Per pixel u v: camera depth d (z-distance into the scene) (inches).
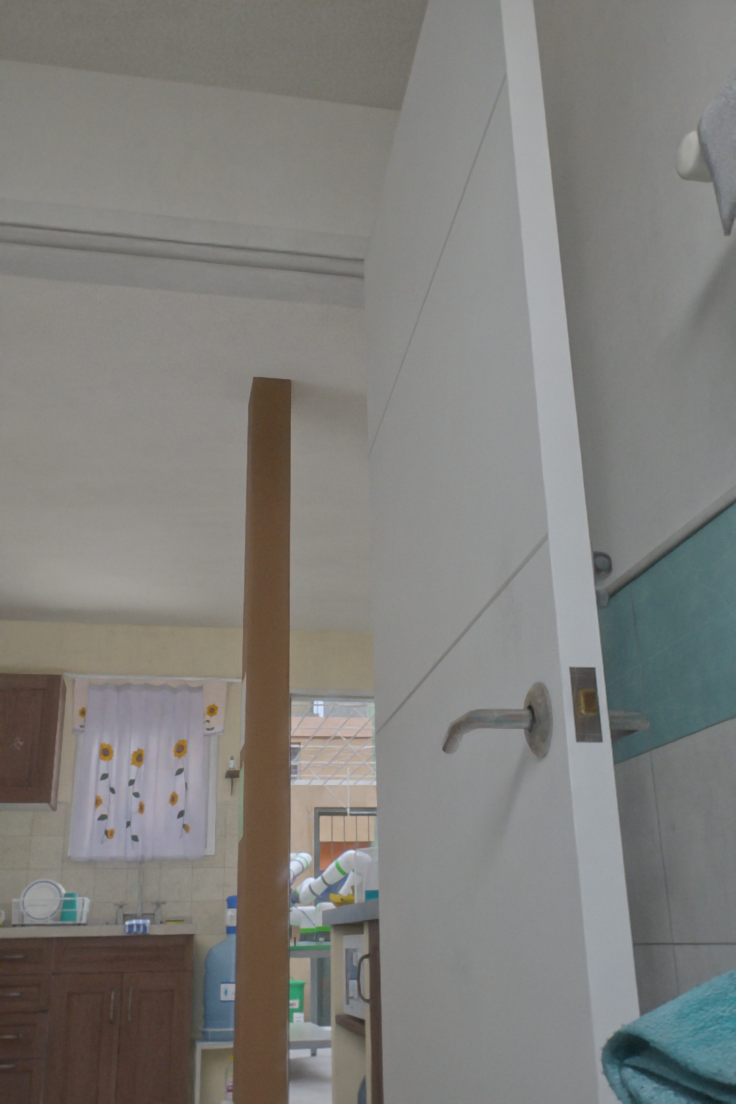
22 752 197.08
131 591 201.62
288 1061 199.44
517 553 37.30
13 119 78.75
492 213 42.42
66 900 183.43
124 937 179.75
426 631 52.10
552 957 32.14
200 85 83.37
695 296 43.11
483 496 42.21
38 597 203.80
